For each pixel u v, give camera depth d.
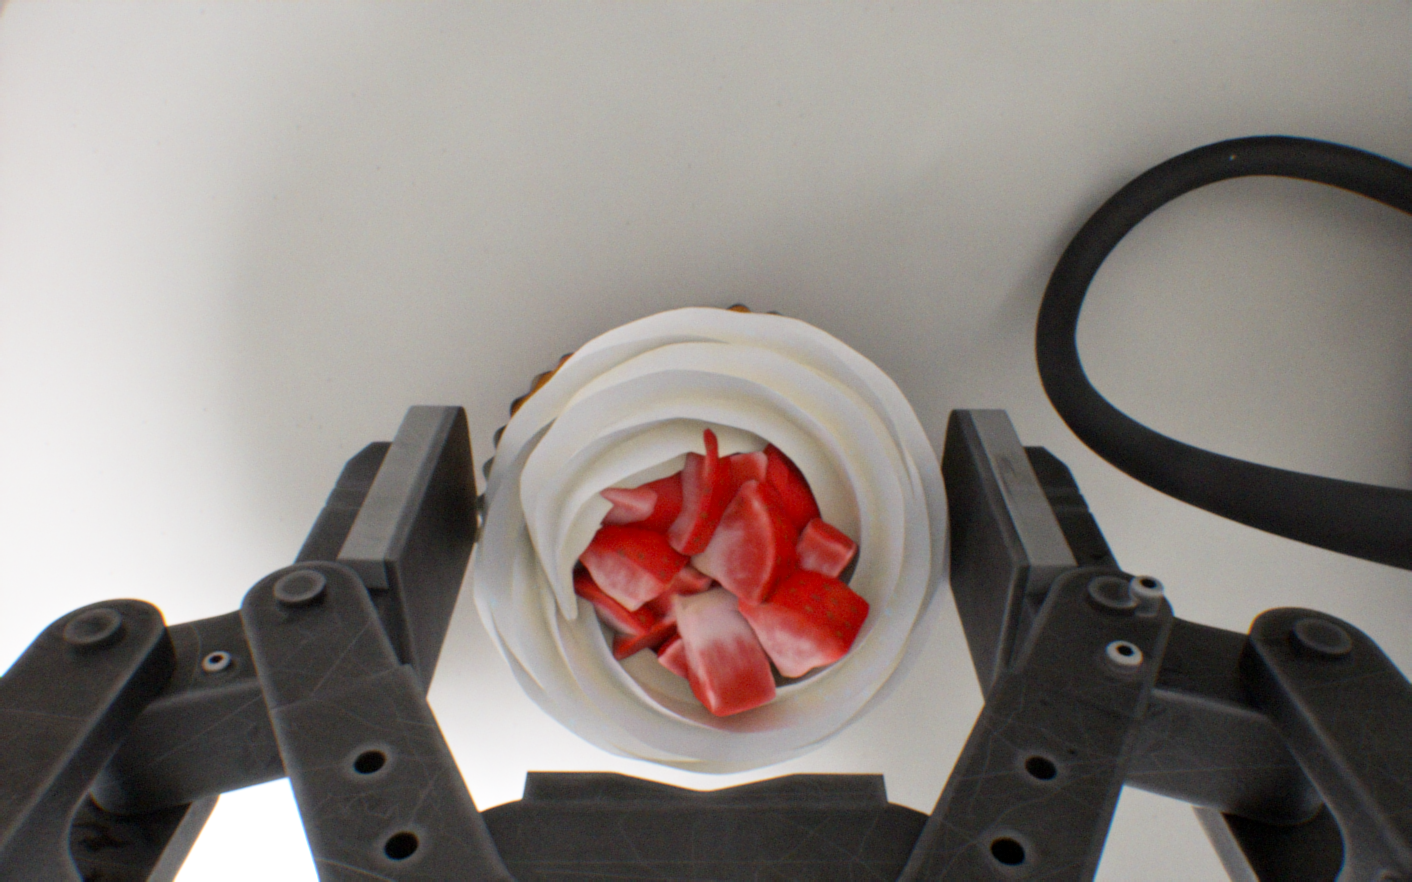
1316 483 0.090
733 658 0.136
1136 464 0.119
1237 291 0.175
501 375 0.178
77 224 0.173
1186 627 0.114
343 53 0.168
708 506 0.131
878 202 0.173
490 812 0.090
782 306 0.176
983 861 0.078
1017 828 0.080
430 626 0.131
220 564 0.184
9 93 0.169
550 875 0.083
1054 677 0.101
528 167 0.172
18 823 0.086
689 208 0.173
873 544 0.139
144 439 0.180
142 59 0.168
